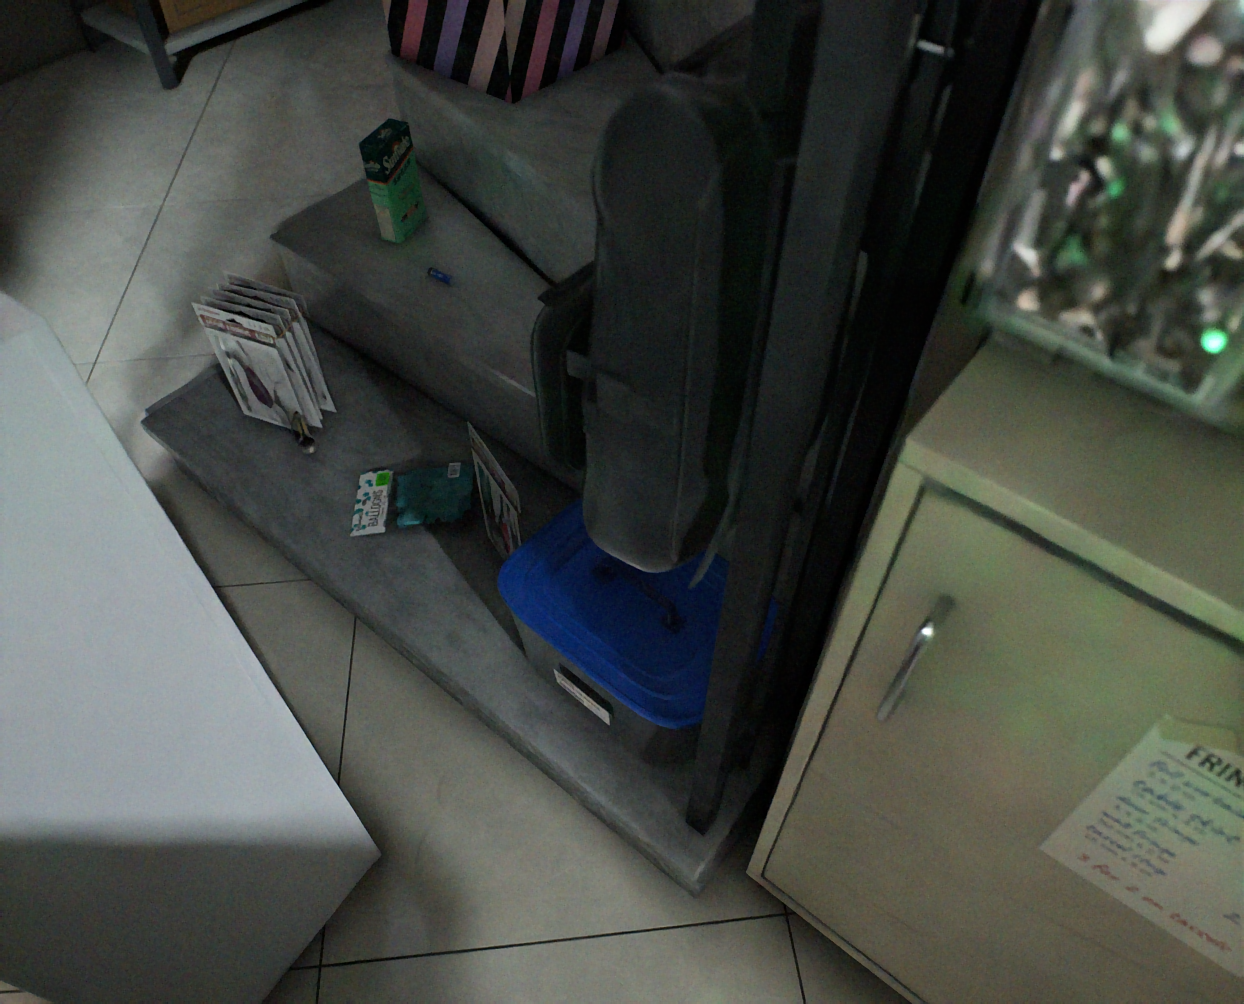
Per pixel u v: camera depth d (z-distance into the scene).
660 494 0.615
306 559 1.305
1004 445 0.478
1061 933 0.696
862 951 0.996
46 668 0.577
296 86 2.577
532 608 1.053
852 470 0.771
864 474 0.764
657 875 1.160
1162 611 0.440
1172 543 0.436
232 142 2.365
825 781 0.799
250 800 0.852
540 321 0.646
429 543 1.324
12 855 0.618
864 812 0.787
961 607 0.540
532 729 1.135
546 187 1.261
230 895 0.893
